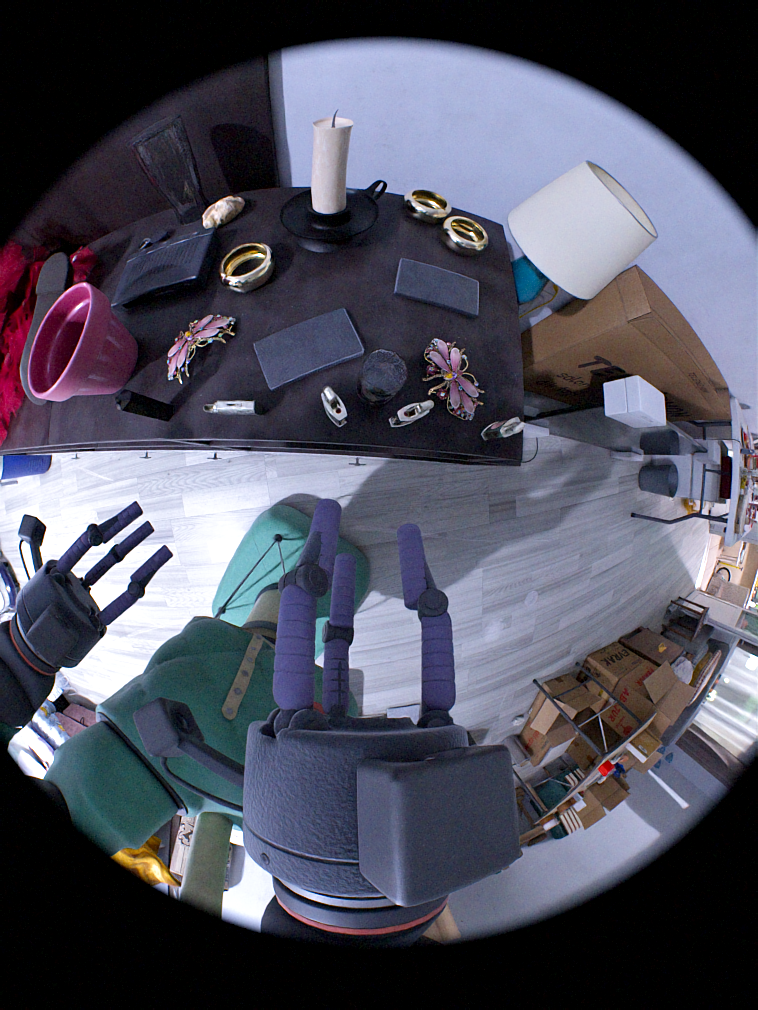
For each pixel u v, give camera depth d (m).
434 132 0.149
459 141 0.161
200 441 0.360
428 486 0.989
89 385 0.167
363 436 0.301
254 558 0.732
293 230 0.221
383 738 0.050
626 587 1.333
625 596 1.346
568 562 1.168
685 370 0.404
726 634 1.124
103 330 0.141
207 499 0.854
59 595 0.087
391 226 0.272
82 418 0.221
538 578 1.137
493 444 0.329
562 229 0.175
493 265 0.304
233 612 0.735
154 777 0.095
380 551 0.984
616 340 0.450
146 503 0.803
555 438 1.074
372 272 0.278
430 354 0.285
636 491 1.246
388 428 0.304
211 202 0.208
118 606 0.135
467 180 0.249
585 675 1.284
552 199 0.153
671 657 0.962
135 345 0.222
